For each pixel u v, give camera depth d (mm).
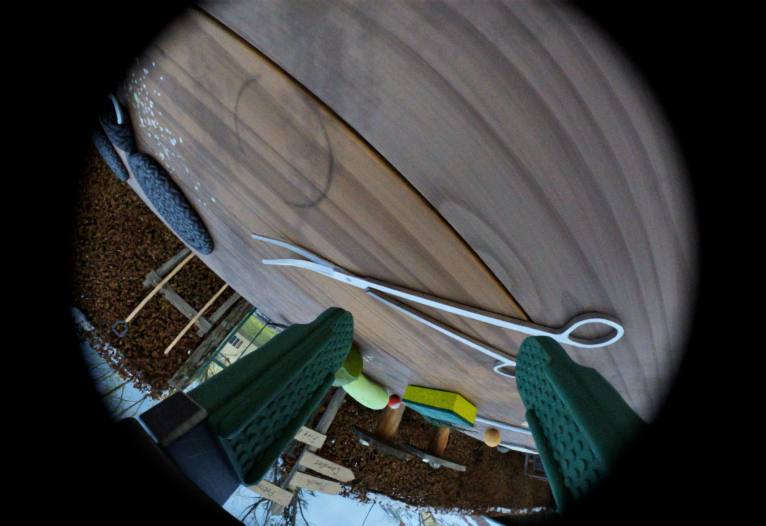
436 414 261
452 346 153
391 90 55
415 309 136
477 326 120
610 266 59
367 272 130
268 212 132
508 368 143
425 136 61
